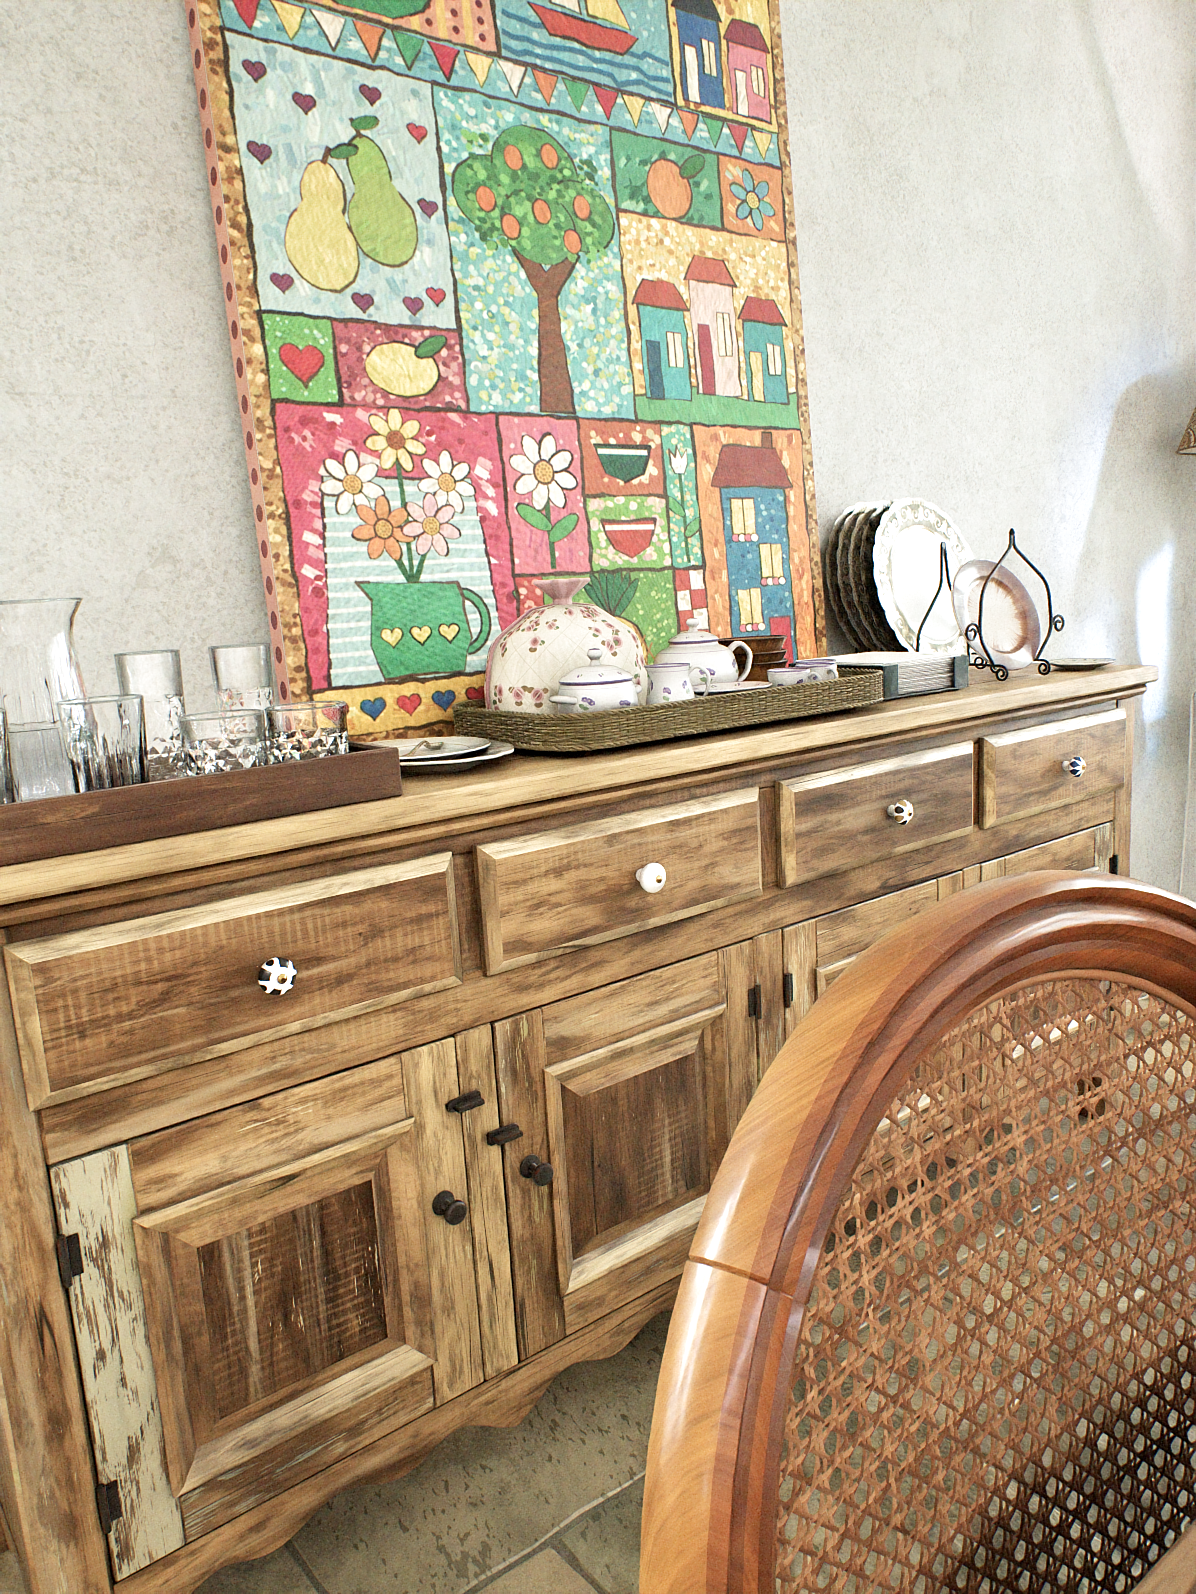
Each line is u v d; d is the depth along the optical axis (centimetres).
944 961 40.9
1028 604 202.1
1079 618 274.2
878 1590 123.4
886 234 217.4
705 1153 153.3
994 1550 43.6
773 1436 33.3
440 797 117.4
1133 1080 50.0
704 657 161.8
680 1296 34.1
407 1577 128.5
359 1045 118.4
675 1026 145.1
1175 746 311.1
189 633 145.1
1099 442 271.2
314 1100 115.9
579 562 168.7
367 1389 122.7
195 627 145.4
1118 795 209.6
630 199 171.6
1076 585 271.8
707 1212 35.1
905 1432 40.5
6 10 125.6
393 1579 128.3
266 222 138.0
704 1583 30.7
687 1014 147.3
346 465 145.6
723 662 162.9
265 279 138.2
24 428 131.1
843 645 222.5
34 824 94.9
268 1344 115.7
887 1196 200.9
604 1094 140.1
